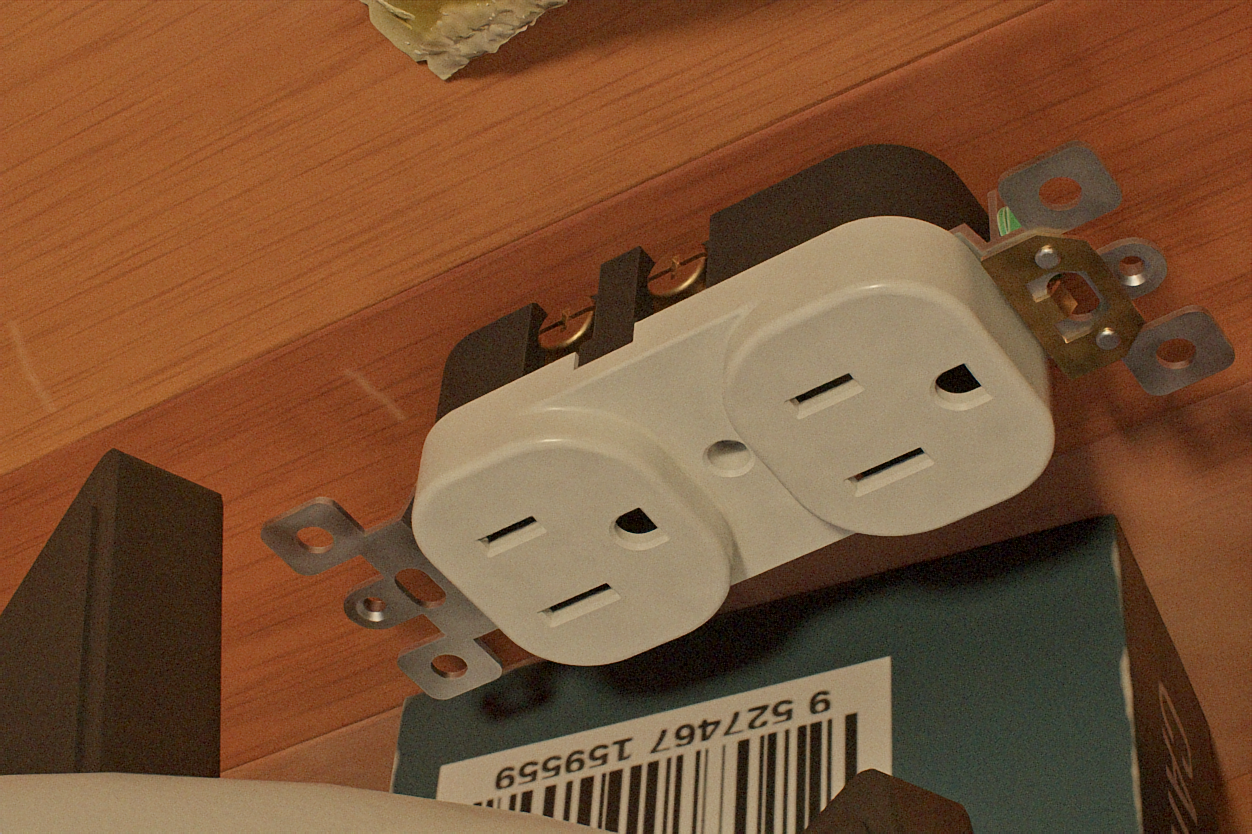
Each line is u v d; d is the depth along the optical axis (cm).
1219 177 29.1
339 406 32.2
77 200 30.2
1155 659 32.5
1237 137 28.7
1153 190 29.2
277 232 30.4
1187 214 29.4
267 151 29.6
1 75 29.1
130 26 28.6
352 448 32.6
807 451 28.7
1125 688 30.5
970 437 28.4
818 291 27.5
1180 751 32.5
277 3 28.3
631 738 33.3
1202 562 33.1
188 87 29.1
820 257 27.8
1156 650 32.7
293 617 34.7
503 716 34.5
